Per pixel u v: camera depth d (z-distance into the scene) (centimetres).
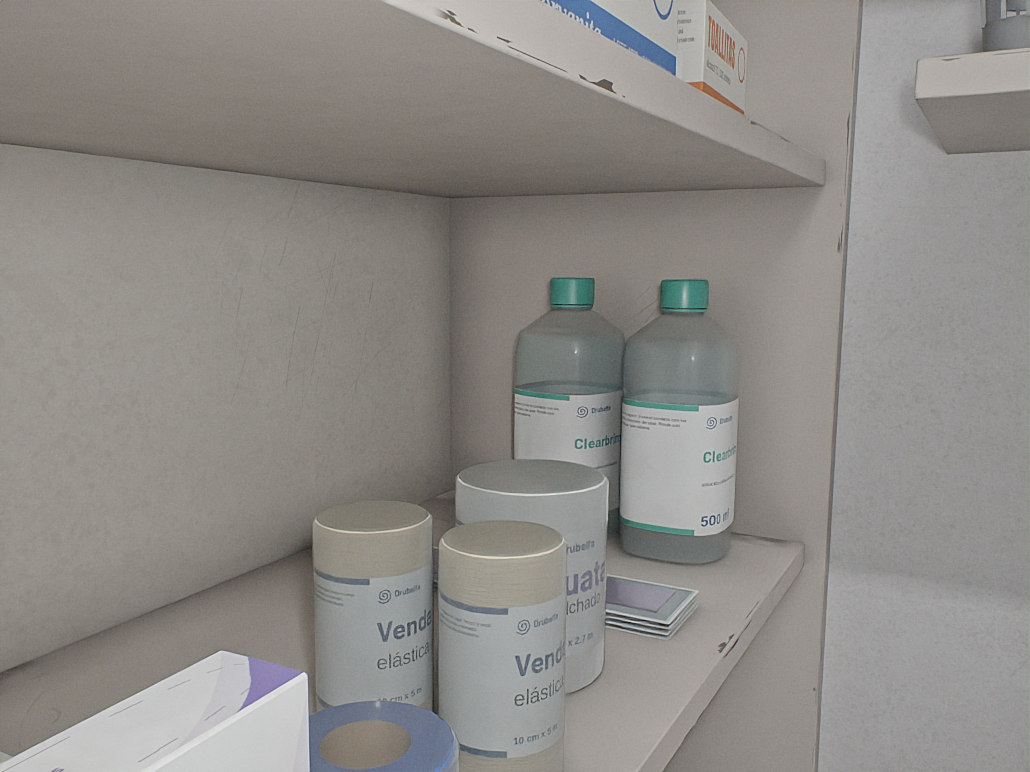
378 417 72.3
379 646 37.1
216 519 58.0
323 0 19.1
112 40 22.8
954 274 62.8
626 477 63.9
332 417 67.3
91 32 22.1
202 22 21.0
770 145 49.3
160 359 53.2
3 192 44.4
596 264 73.3
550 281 68.0
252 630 51.1
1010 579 63.5
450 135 39.3
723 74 47.7
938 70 40.7
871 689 68.9
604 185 64.4
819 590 67.9
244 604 54.9
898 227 64.2
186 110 33.4
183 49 23.7
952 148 58.7
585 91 29.0
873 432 66.6
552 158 47.8
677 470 61.6
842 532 68.5
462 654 34.4
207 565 57.6
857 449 67.3
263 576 59.8
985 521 63.8
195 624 51.9
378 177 59.6
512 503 41.9
